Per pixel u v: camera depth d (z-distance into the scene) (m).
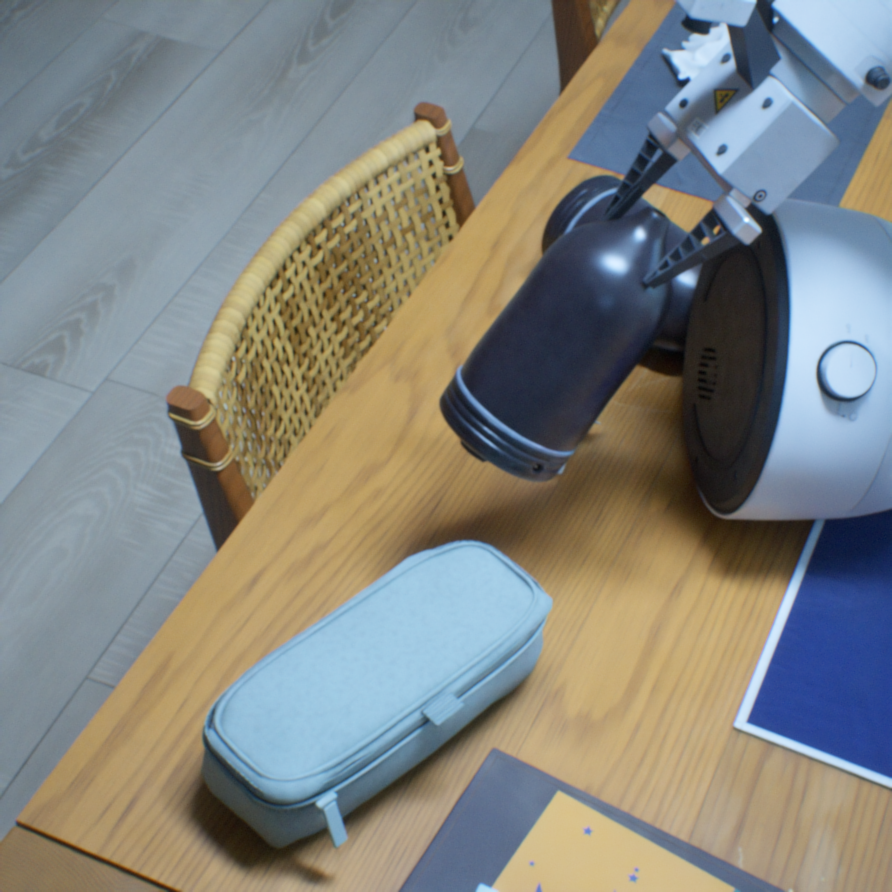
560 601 1.142
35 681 2.004
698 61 1.624
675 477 1.234
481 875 0.975
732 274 1.162
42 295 2.505
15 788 1.898
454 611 1.033
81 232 2.617
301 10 3.128
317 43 3.051
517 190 1.477
